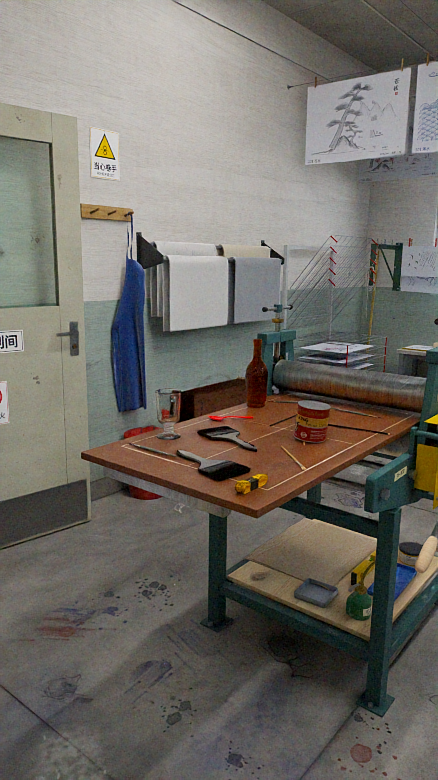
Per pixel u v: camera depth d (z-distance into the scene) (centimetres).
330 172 495.0
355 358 460.5
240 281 385.0
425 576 222.1
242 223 410.6
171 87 340.5
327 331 512.1
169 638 215.0
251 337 438.4
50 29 275.6
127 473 145.3
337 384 209.8
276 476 139.9
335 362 487.1
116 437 345.1
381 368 577.2
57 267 275.1
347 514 180.8
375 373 204.4
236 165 396.6
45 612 230.0
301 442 166.7
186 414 372.3
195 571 261.8
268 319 417.1
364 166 514.8
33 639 213.5
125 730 172.6
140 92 323.1
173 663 201.6
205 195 376.4
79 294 284.5
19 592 243.7
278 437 171.3
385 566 172.5
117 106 312.2
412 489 179.4
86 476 304.1
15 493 278.8
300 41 434.6
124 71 312.6
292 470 144.1
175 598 240.6
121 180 321.3
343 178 513.8
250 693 188.0
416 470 175.5
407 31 442.1
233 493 129.3
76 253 280.0
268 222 434.8
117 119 313.4
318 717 178.4
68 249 276.9
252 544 287.6
